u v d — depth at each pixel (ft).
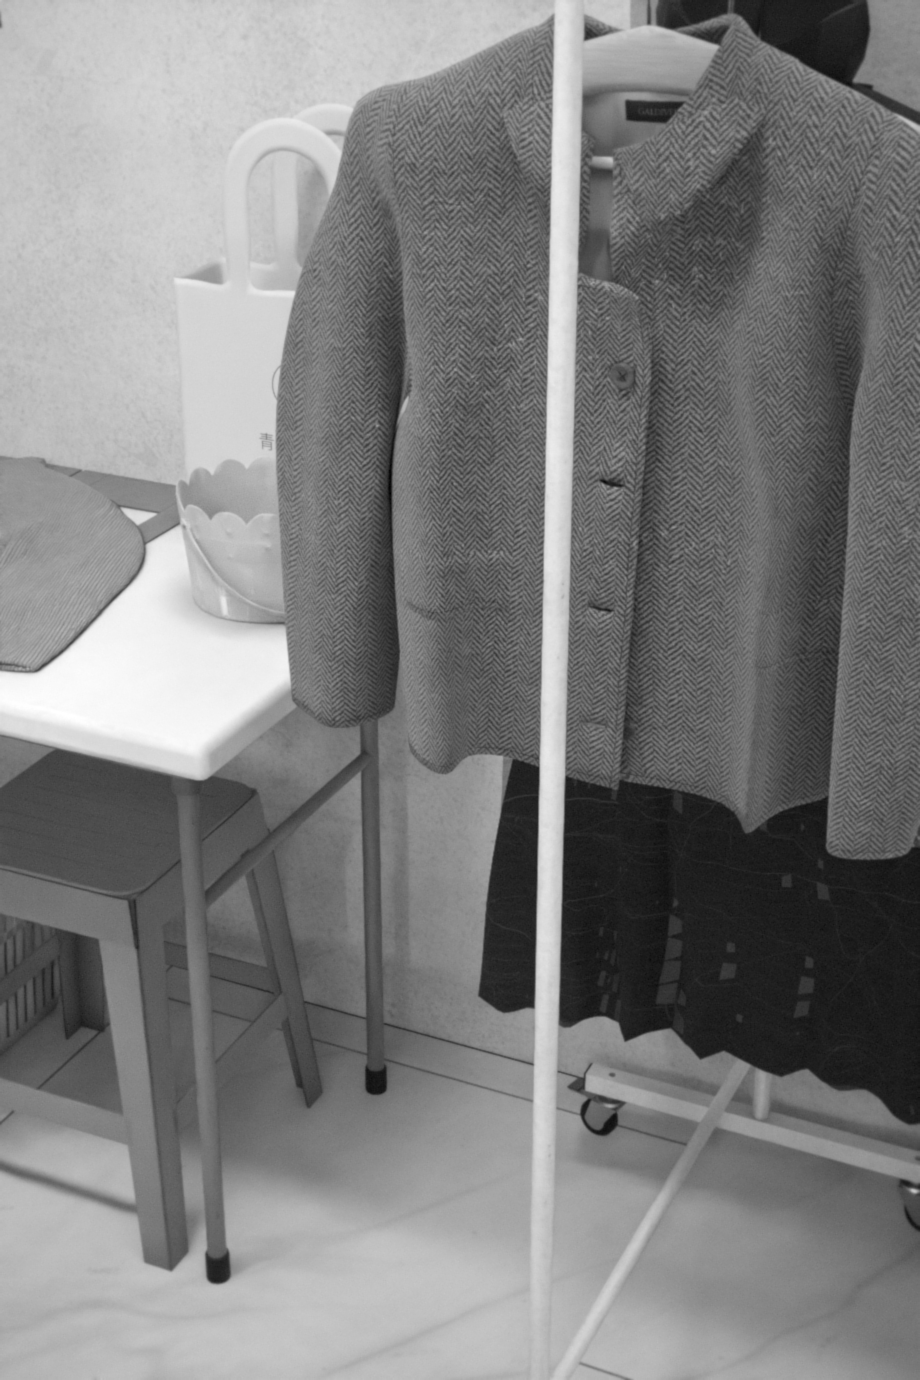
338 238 5.179
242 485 7.375
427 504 5.214
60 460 8.625
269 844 7.282
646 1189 8.044
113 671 6.669
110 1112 7.502
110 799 7.801
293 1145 8.292
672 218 4.708
